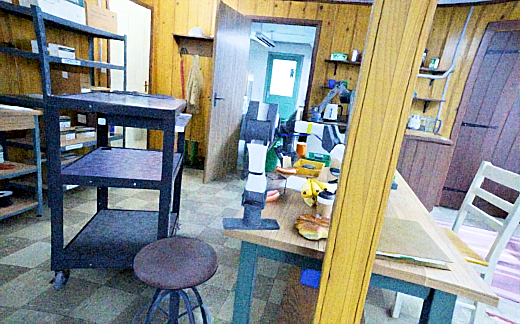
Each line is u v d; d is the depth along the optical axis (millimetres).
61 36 2936
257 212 1049
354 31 3675
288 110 7804
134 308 1631
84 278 1816
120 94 2017
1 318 1564
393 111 709
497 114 3500
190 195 3225
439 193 3788
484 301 887
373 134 729
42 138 2587
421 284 920
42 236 2197
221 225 2647
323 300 852
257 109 937
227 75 3590
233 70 3712
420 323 1048
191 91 4192
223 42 3357
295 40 7022
